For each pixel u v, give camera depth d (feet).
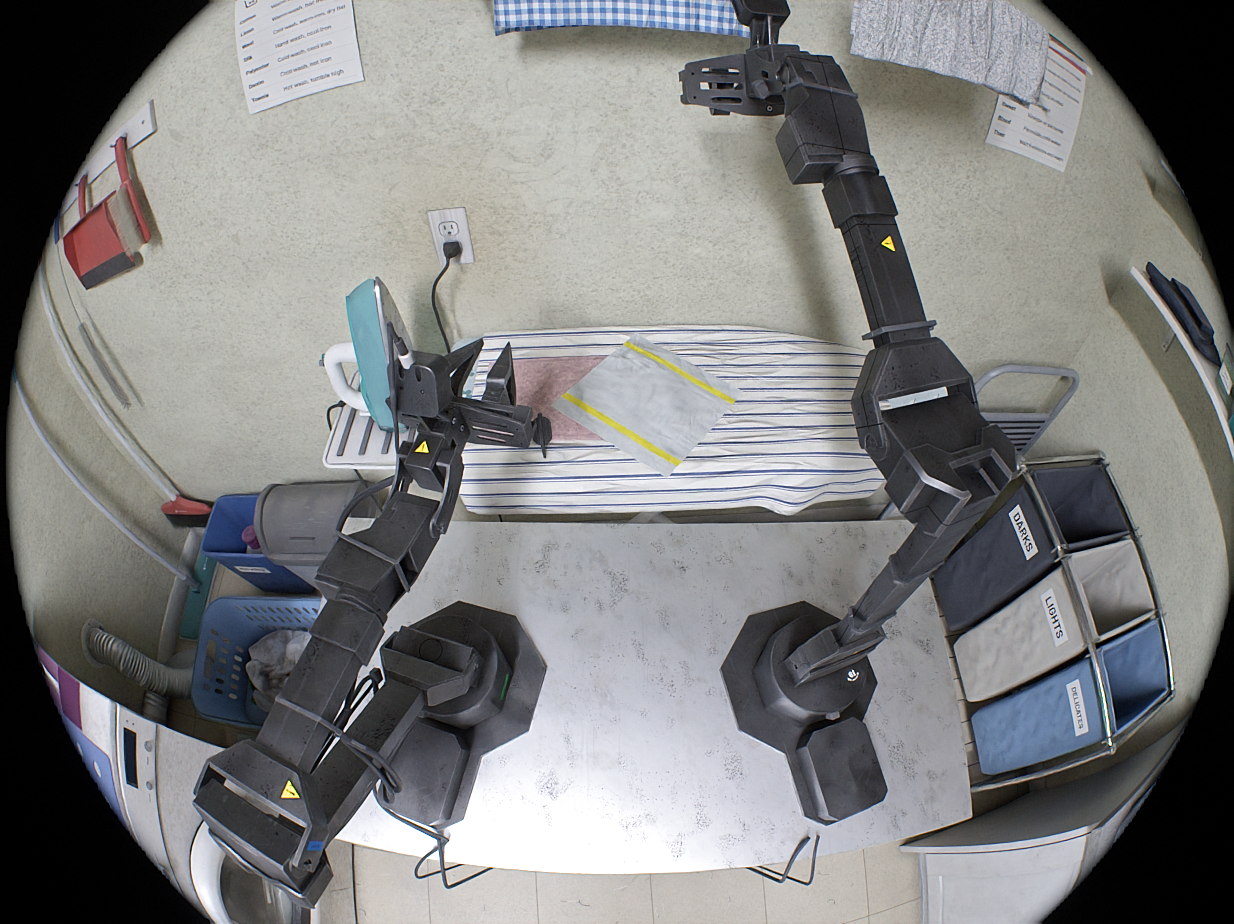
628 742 1.956
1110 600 3.134
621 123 2.358
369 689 1.578
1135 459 3.082
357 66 1.898
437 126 2.268
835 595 2.338
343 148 2.267
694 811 1.789
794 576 2.398
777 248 3.018
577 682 2.101
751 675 2.095
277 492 4.125
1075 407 3.852
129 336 2.924
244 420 3.898
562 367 3.065
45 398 2.650
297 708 0.983
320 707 0.998
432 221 2.705
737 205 2.775
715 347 3.213
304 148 2.210
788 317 3.473
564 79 2.143
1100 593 3.274
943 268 3.110
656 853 1.688
